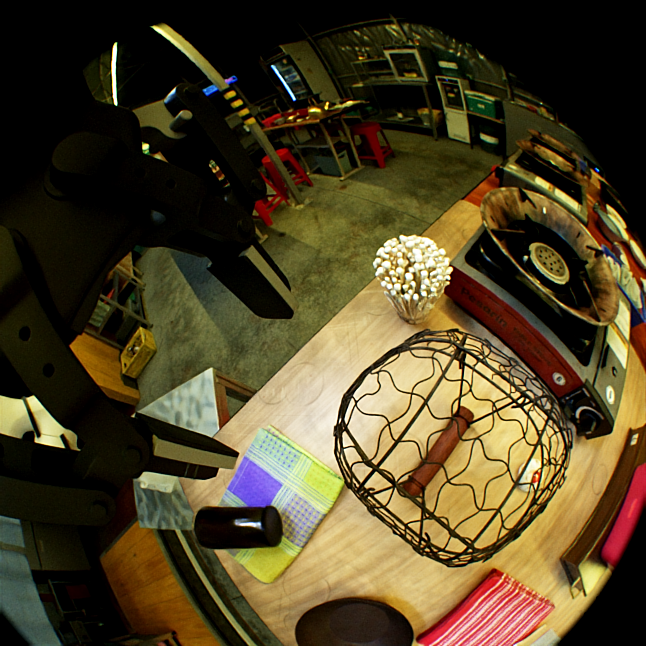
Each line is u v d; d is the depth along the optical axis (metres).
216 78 0.594
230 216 0.062
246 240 0.070
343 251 1.437
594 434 0.123
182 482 0.450
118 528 1.616
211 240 0.070
